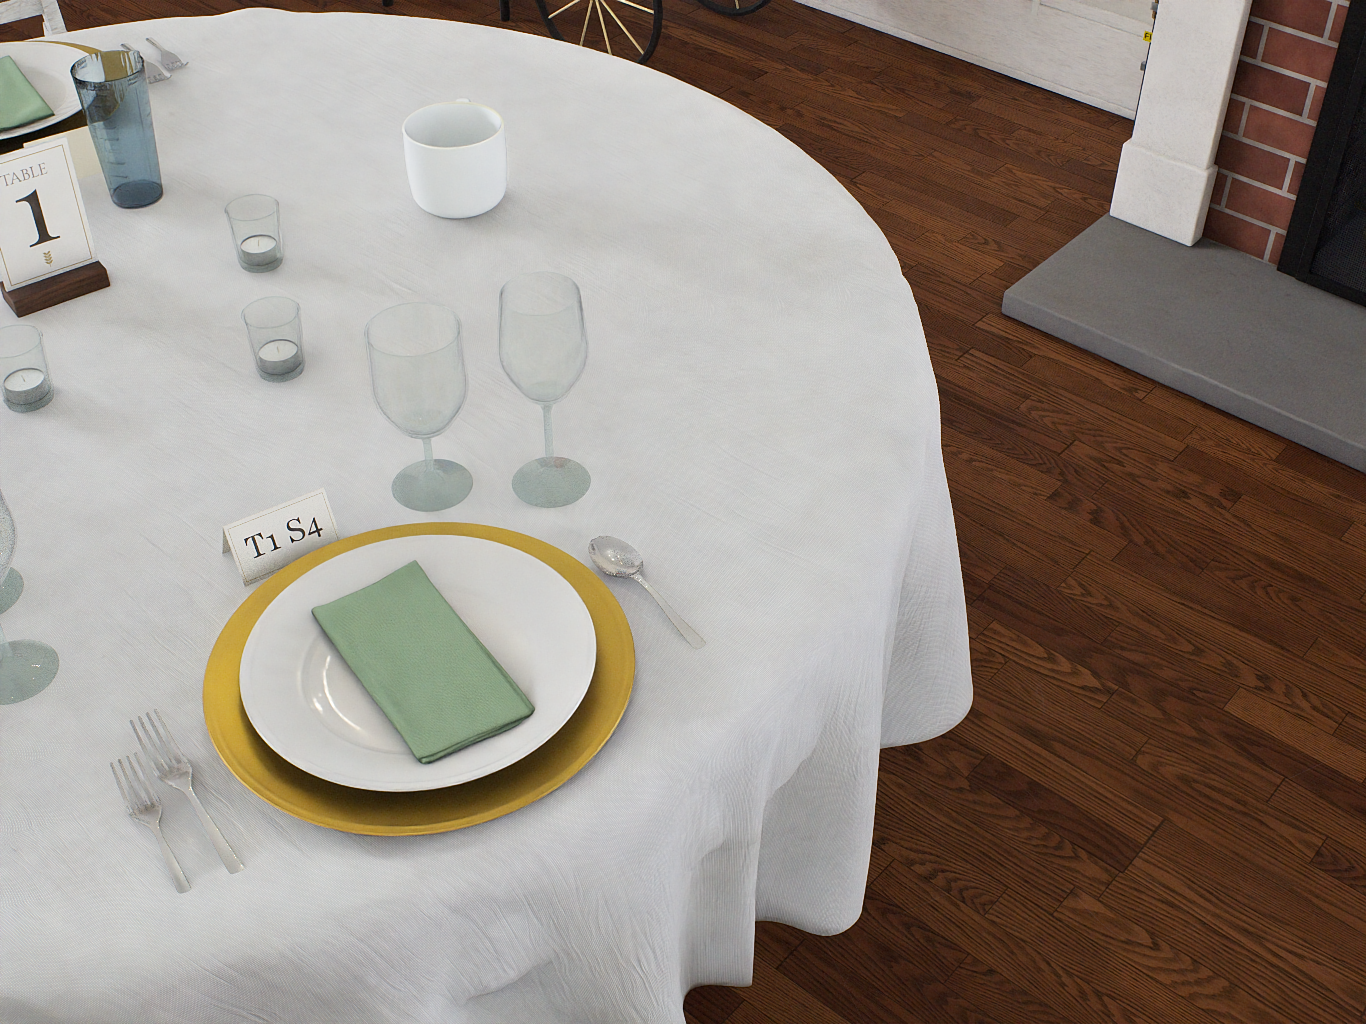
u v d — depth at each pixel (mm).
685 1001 1905
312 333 1614
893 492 1425
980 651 2345
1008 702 2270
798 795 1425
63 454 1466
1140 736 2223
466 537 1338
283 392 1539
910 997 1910
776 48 3862
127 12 4008
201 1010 1076
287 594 1287
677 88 2011
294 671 1239
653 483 1441
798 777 1410
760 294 1672
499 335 1613
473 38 2121
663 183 1845
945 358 2898
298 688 1226
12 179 1571
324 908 1088
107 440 1482
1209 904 2012
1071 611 2409
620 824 1166
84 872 1115
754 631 1293
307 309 1647
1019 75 3740
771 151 1891
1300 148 2895
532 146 1910
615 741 1205
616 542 1370
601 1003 1262
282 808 1137
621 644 1265
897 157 3459
